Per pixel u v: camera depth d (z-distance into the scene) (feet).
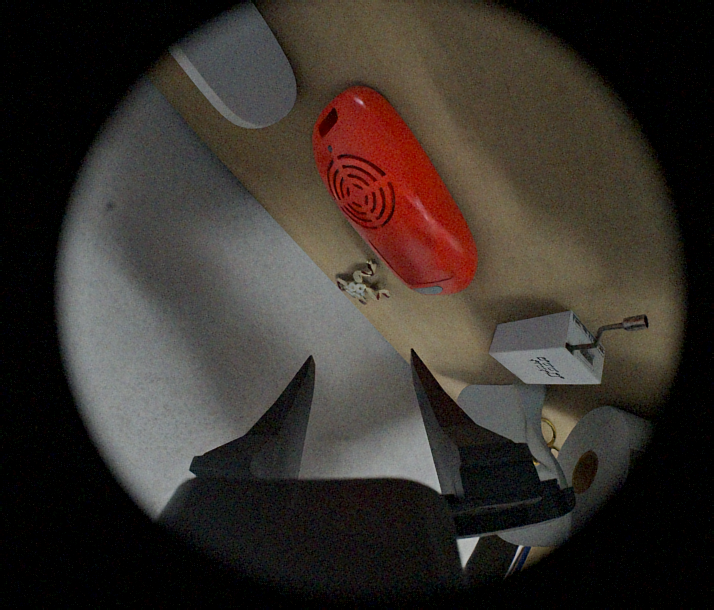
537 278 0.446
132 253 0.546
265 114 0.339
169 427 0.600
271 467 0.376
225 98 0.302
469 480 0.305
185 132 0.603
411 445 1.296
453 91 0.287
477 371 0.876
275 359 0.798
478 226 0.424
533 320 0.522
